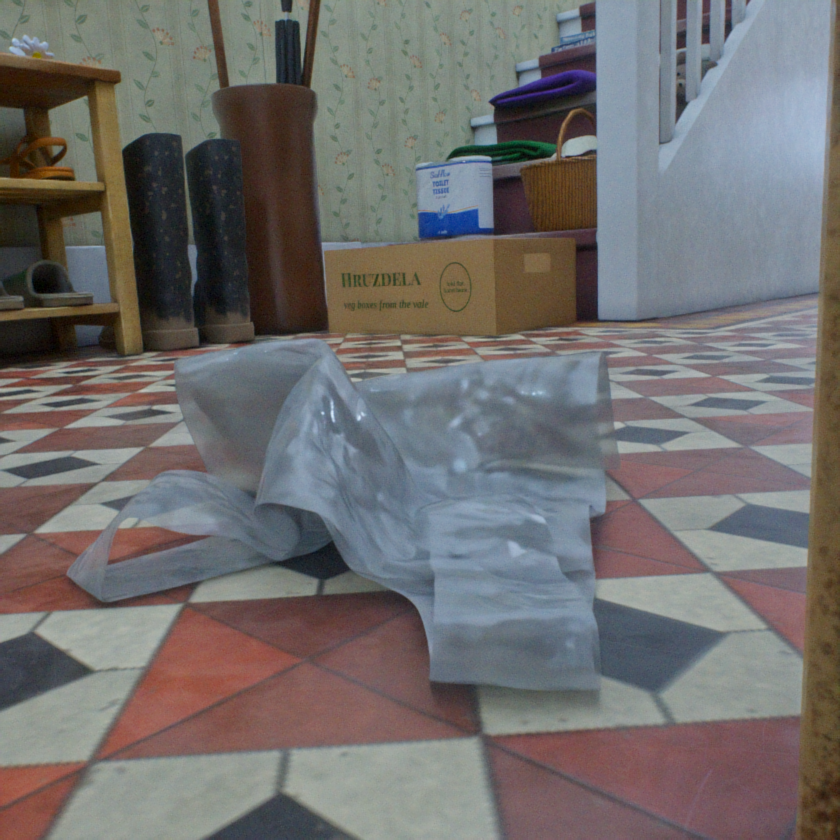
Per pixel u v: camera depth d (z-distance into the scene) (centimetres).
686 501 42.8
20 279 140.9
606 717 23.0
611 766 20.8
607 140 159.5
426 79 233.3
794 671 25.0
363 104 216.8
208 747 22.5
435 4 233.2
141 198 142.5
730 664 25.6
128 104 169.7
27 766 22.0
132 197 144.3
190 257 181.1
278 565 36.3
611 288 164.2
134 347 141.8
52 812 20.0
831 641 11.0
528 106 233.3
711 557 34.7
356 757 21.7
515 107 236.6
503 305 146.9
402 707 24.1
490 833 18.6
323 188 209.4
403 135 228.6
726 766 20.6
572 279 165.8
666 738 21.9
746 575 32.6
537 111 231.6
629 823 18.7
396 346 134.9
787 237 218.6
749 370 88.6
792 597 30.4
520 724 22.9
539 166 180.0
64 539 41.4
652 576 33.0
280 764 21.6
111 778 21.3
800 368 88.2
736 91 186.8
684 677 25.0
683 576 32.8
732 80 184.7
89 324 149.5
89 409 83.5
